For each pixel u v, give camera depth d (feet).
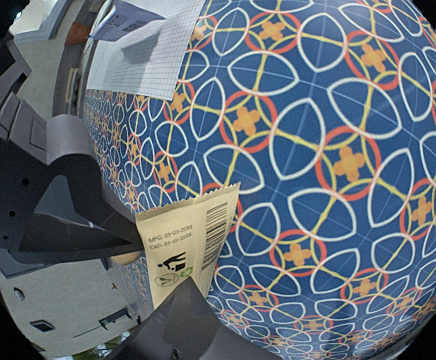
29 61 0.902
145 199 0.541
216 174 0.349
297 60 0.216
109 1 0.938
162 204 0.483
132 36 0.486
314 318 0.254
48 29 0.927
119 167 0.641
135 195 0.585
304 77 0.218
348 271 0.212
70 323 2.903
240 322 0.400
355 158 0.196
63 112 2.198
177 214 0.216
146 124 0.469
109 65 0.644
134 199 0.597
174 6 0.333
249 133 0.293
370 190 0.186
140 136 0.498
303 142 0.242
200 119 0.349
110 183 0.756
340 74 0.182
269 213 0.296
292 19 0.193
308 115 0.229
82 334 3.437
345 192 0.213
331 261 0.233
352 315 0.192
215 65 0.304
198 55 0.322
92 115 0.877
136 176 0.553
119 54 0.563
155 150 0.458
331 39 0.169
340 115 0.199
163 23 0.370
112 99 0.624
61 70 1.704
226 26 0.268
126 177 0.609
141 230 0.175
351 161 0.201
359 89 0.169
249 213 0.320
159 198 0.486
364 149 0.185
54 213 2.615
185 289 0.182
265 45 0.238
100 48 0.791
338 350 0.190
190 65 0.340
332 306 0.228
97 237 0.176
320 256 0.246
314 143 0.232
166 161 0.436
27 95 1.265
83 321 3.723
